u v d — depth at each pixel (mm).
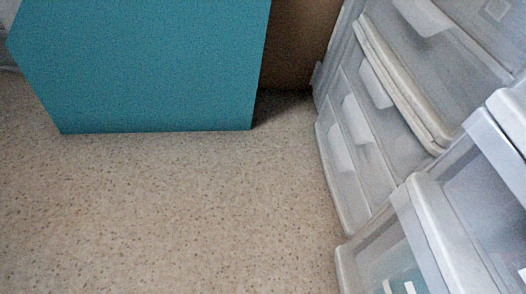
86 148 476
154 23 360
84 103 442
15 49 358
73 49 370
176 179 462
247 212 442
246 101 494
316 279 392
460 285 192
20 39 349
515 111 162
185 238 402
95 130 492
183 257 385
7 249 360
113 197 426
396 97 306
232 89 468
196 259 386
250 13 370
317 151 546
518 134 159
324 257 413
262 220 437
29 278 344
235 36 393
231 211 440
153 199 434
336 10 511
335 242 431
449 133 256
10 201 400
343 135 467
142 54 392
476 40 229
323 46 569
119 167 461
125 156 477
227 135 540
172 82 437
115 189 435
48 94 419
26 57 369
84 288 345
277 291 375
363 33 382
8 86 541
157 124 504
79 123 473
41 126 492
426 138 268
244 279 378
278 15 510
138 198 431
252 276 382
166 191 446
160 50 391
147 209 422
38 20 335
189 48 396
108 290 347
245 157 512
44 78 397
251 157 514
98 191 429
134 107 465
